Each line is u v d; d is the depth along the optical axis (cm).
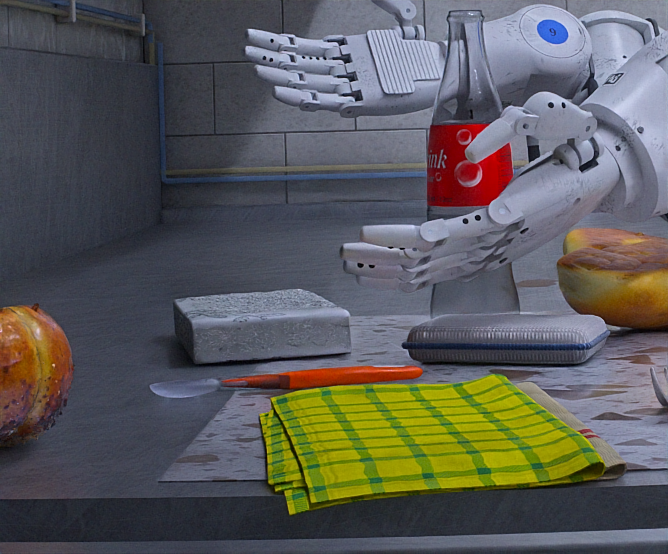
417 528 67.3
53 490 67.4
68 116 184.1
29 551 60.0
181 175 238.8
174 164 238.6
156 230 222.3
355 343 109.9
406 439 73.0
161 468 71.9
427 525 67.3
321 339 103.2
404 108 144.3
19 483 68.7
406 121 240.8
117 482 69.1
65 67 182.9
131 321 123.9
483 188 110.9
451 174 110.8
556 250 179.2
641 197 105.7
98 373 98.8
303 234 209.5
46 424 75.9
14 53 162.1
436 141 111.4
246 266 167.3
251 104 238.8
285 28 238.4
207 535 66.6
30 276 160.6
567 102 97.7
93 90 196.5
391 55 145.3
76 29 197.0
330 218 237.5
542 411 77.6
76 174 187.5
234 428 80.6
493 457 69.4
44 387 74.3
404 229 94.7
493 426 75.8
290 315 102.6
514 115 95.6
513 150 242.4
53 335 75.2
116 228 208.0
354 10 239.1
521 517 67.6
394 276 98.5
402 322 120.4
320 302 108.4
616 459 69.4
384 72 143.8
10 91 160.6
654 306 110.2
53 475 70.3
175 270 164.3
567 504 67.7
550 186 99.1
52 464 72.6
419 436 73.7
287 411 81.2
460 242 98.1
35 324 74.5
